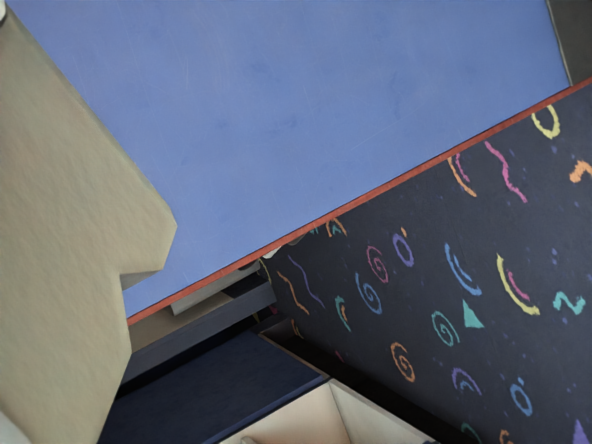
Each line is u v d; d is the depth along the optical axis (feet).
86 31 7.059
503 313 11.015
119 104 7.188
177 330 15.082
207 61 7.332
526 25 8.038
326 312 14.334
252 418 13.659
